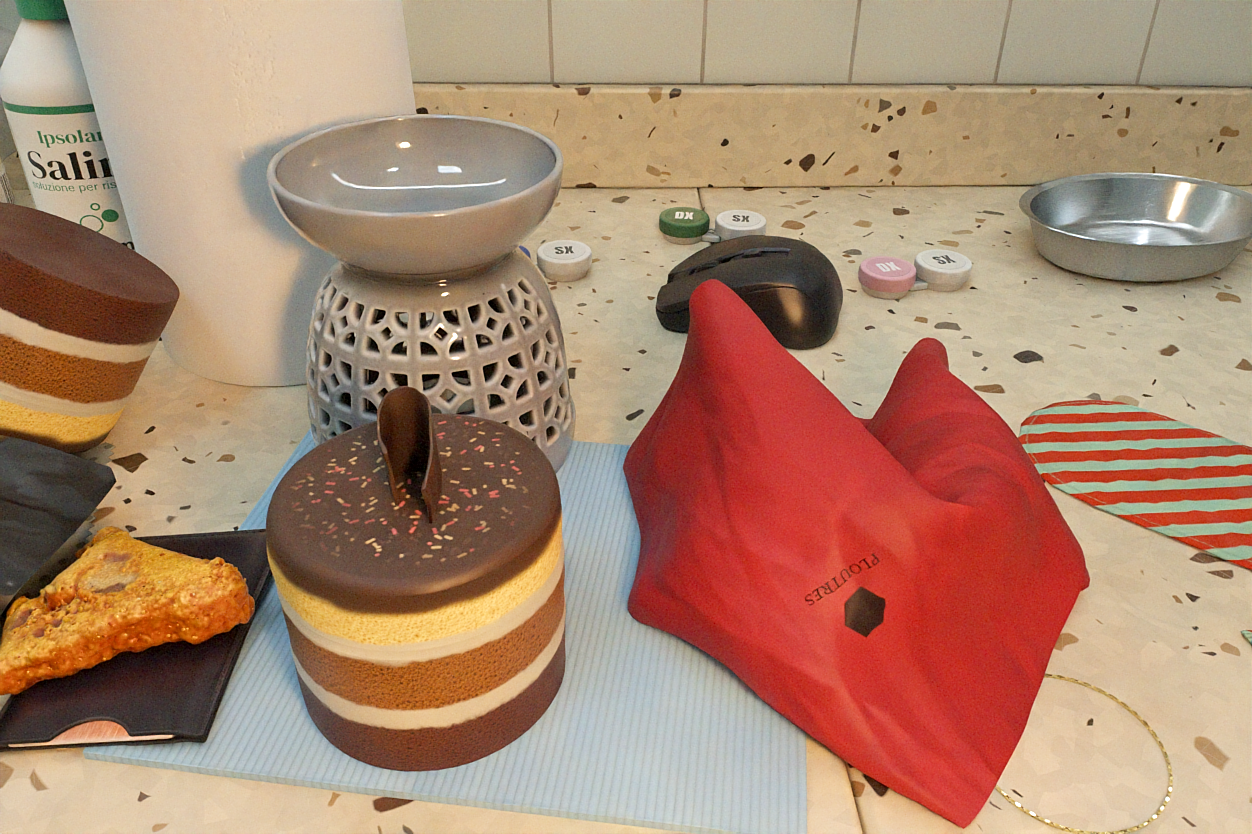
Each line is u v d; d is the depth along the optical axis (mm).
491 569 278
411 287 375
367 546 281
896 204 704
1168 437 469
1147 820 302
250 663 343
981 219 685
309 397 412
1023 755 323
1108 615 375
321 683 299
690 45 677
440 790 304
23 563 351
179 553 351
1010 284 603
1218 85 712
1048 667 354
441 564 276
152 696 324
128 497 421
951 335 550
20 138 511
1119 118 712
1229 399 502
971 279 608
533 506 297
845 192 721
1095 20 683
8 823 295
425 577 272
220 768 309
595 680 340
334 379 392
